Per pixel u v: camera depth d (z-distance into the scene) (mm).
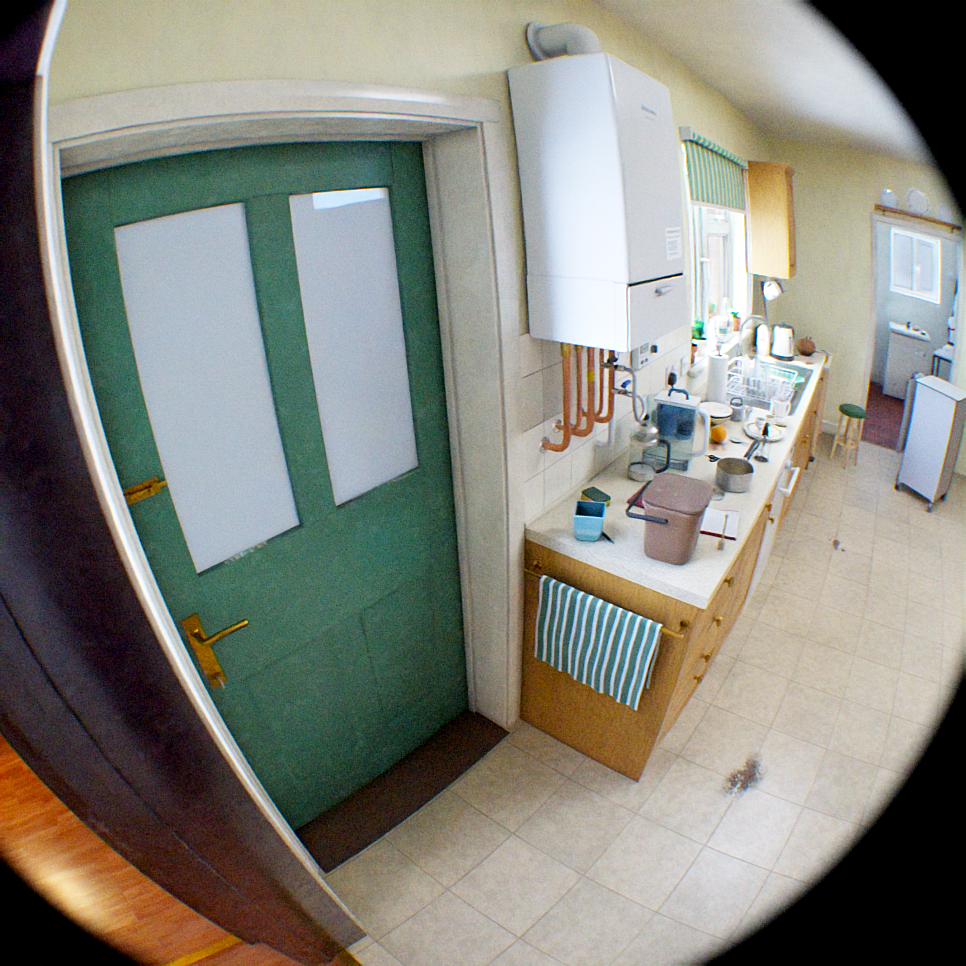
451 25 946
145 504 962
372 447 1362
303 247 1092
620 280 1110
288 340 1110
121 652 499
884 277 4358
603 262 1123
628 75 954
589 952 924
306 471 1221
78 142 558
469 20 974
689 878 1082
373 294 1251
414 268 1296
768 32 1161
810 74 1448
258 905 733
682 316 1364
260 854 709
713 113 2174
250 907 702
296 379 1147
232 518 1128
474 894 1211
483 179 1135
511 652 1699
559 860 1288
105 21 495
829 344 3584
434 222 1276
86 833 1305
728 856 1105
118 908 1020
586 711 1606
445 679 1817
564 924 1048
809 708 1558
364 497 1362
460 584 1728
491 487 1480
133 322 880
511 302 1272
